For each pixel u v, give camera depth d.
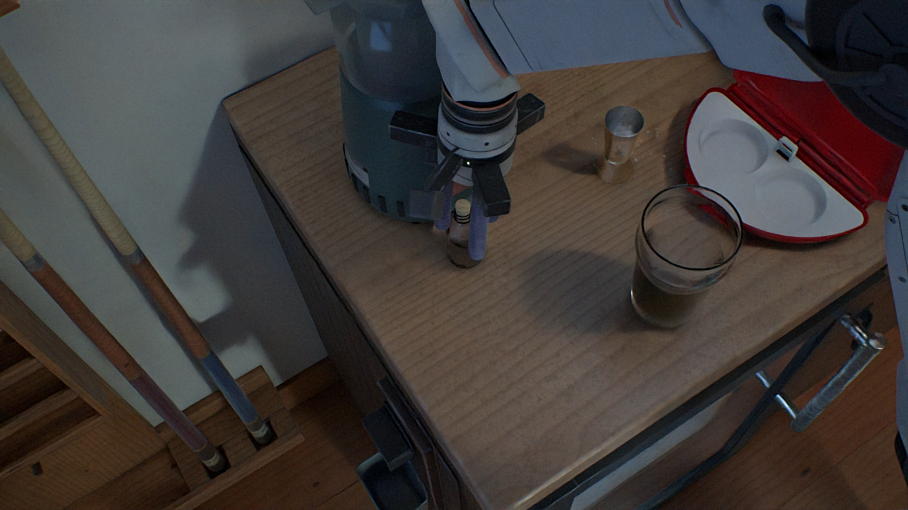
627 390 0.871
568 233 0.960
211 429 1.631
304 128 1.042
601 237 0.957
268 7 1.003
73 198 1.056
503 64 0.670
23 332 1.051
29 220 1.041
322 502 1.742
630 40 0.490
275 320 1.550
